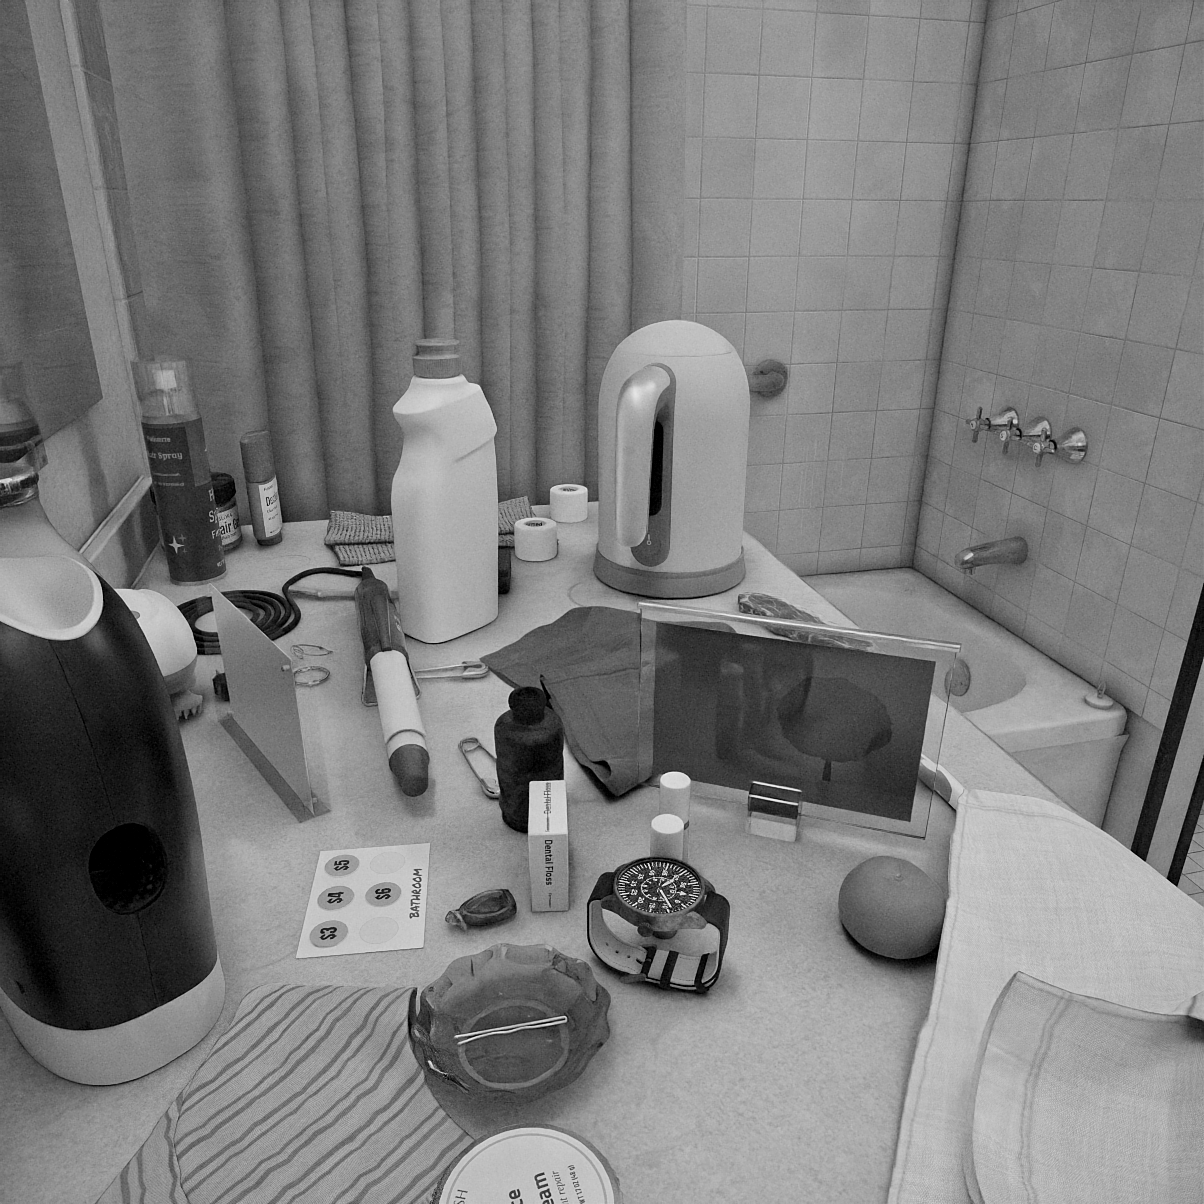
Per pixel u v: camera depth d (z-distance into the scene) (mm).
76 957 358
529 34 989
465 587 788
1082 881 466
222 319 1022
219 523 975
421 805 576
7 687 326
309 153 979
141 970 375
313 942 465
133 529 927
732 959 458
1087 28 1594
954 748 637
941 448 2140
